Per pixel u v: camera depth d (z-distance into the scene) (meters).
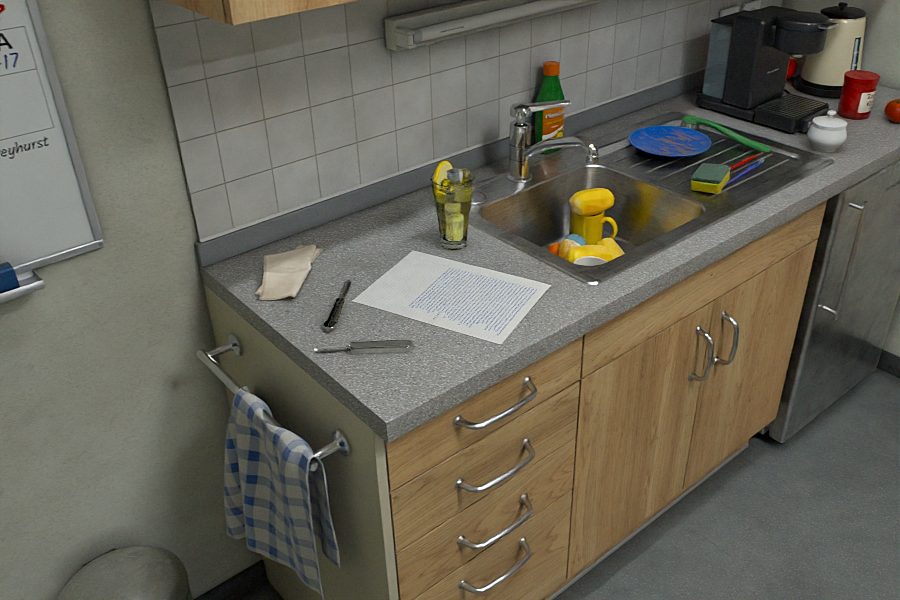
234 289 1.536
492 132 1.979
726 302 1.858
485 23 1.733
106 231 1.471
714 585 2.053
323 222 1.751
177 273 1.595
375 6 1.633
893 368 2.734
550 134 2.020
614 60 2.163
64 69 1.320
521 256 1.619
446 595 1.583
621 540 2.157
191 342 1.678
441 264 1.598
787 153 2.025
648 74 2.279
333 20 1.585
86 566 1.675
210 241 1.594
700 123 2.199
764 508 2.263
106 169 1.427
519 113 1.819
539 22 1.936
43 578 1.673
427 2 1.709
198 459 1.809
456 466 1.436
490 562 1.641
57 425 1.559
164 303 1.603
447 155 1.914
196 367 1.710
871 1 2.384
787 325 2.136
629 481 1.900
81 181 1.395
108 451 1.654
